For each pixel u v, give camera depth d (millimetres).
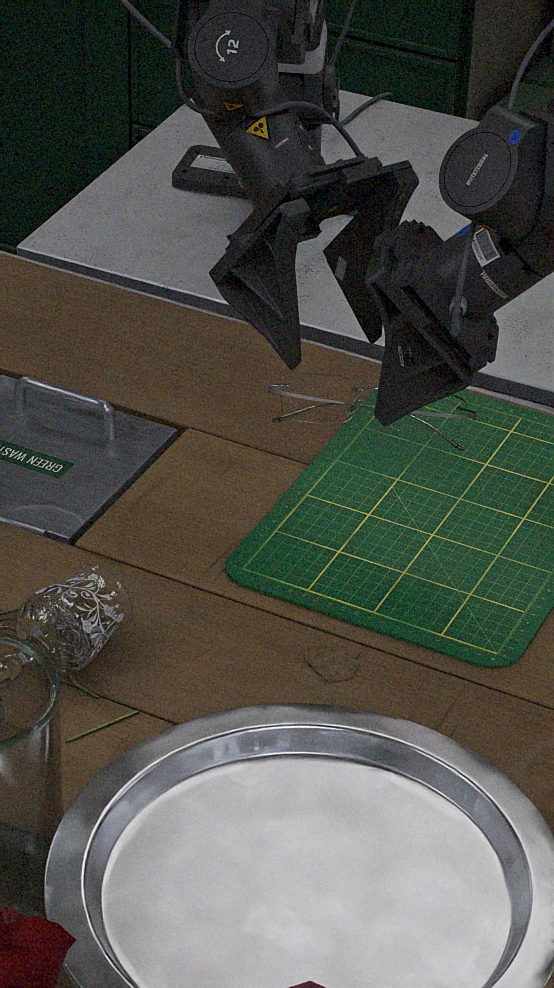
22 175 3264
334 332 1801
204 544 1549
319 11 1849
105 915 1120
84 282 1839
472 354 1428
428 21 2806
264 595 1504
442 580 1519
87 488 1602
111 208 1959
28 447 1642
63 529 1561
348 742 1220
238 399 1701
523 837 1154
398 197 1490
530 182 1333
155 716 1404
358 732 1218
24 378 1663
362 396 1709
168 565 1528
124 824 1171
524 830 1158
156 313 1801
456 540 1556
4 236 3344
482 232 1406
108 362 1739
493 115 1341
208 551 1543
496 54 2916
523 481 1617
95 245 1905
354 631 1475
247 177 1488
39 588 1504
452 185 1347
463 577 1522
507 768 1370
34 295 1819
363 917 1124
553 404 1744
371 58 2874
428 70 2844
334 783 1204
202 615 1485
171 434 1662
